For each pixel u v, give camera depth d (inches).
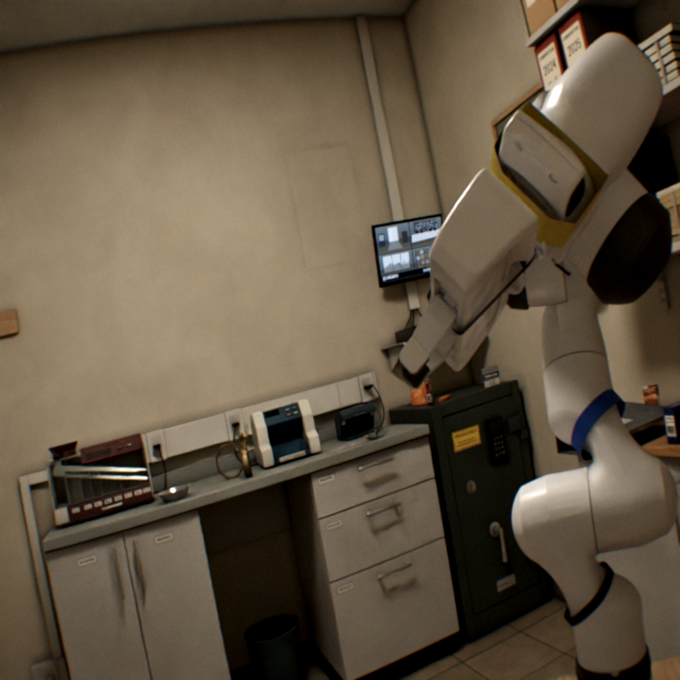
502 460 113.35
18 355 104.89
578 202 17.36
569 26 76.57
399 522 103.89
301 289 124.32
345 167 130.04
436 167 136.29
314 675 112.50
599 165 18.28
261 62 125.67
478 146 119.77
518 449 115.65
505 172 18.41
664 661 40.95
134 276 113.30
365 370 127.49
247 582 115.40
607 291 21.93
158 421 112.54
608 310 93.30
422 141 137.14
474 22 113.59
